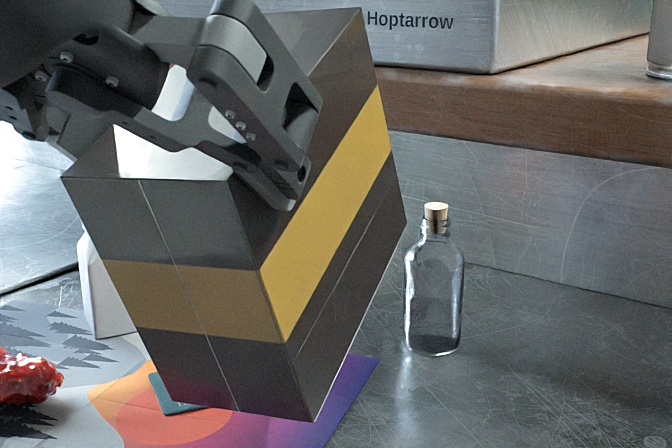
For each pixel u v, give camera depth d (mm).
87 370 528
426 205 530
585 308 618
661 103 470
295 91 247
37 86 254
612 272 636
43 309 619
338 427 465
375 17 575
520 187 663
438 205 530
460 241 709
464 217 701
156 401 491
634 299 631
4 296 645
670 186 593
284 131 239
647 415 476
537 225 663
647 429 462
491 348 557
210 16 213
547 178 647
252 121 228
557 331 581
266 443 449
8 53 196
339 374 522
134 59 219
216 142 254
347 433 459
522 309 617
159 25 219
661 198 599
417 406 486
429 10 550
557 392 501
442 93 550
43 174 1002
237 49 211
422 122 565
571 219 644
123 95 240
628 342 564
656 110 472
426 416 476
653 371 525
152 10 221
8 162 1060
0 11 187
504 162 665
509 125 527
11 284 653
